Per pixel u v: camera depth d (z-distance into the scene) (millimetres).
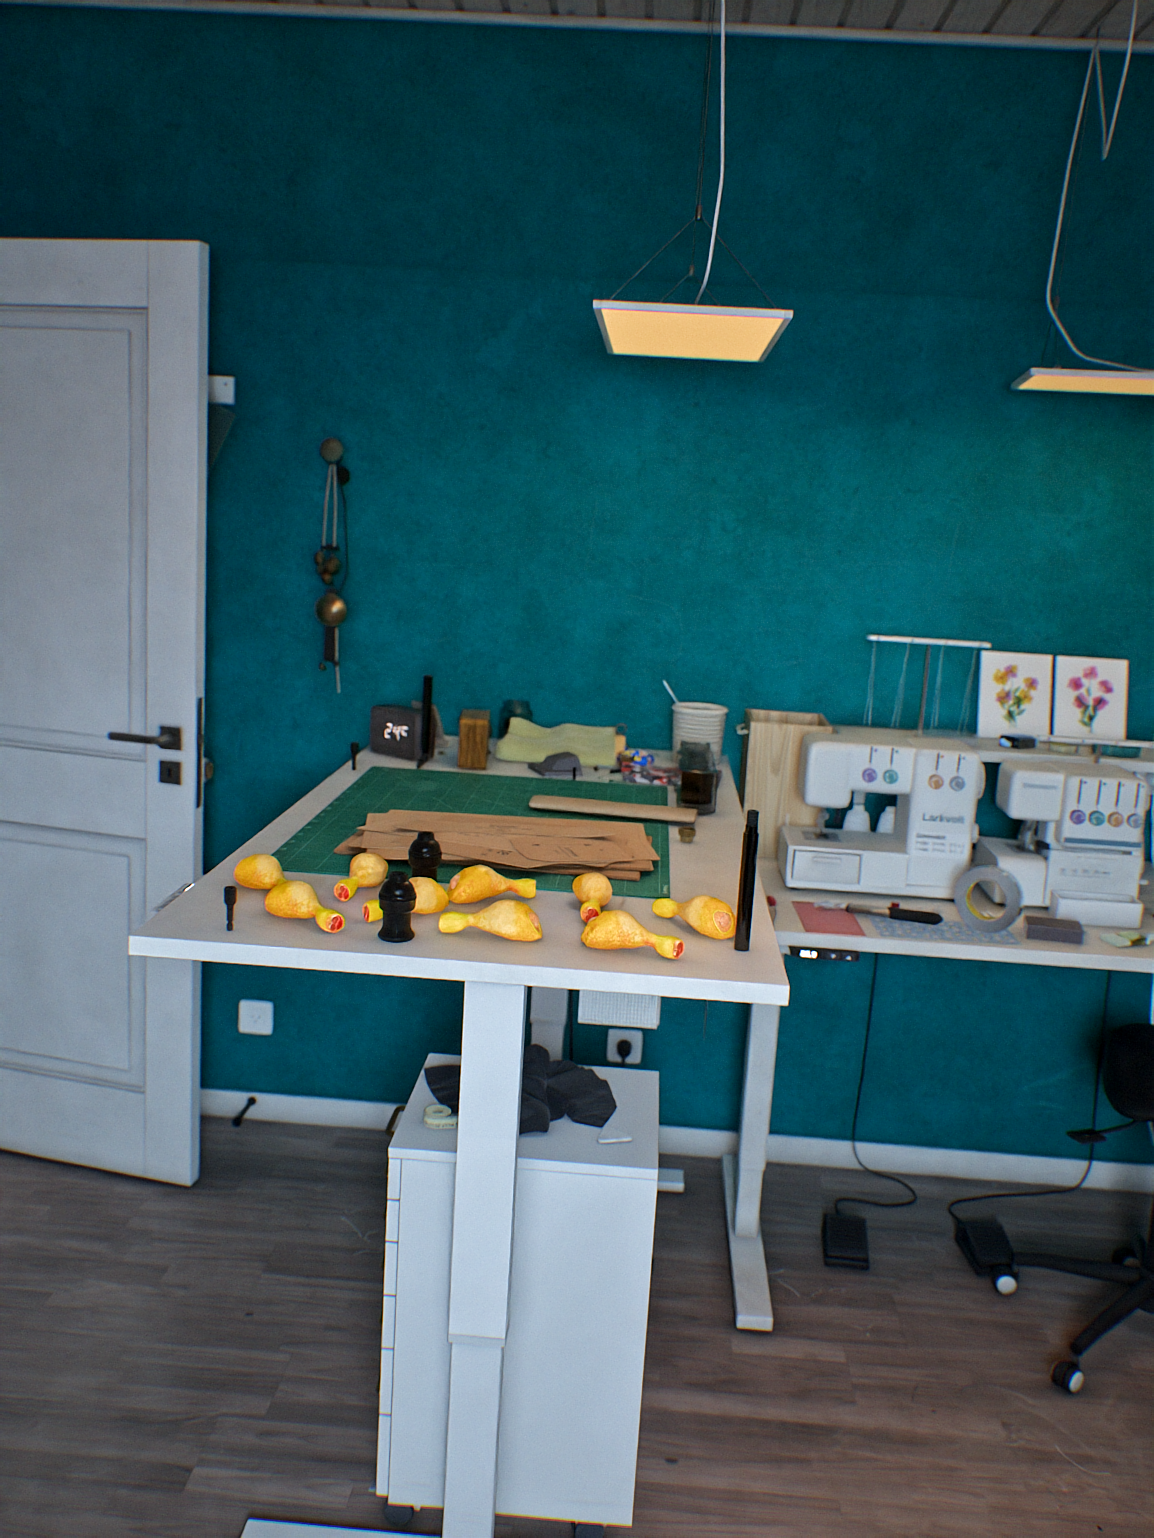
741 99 2817
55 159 3028
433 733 2957
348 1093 3508
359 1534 2096
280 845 2169
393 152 2955
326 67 2839
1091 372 2608
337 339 3181
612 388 3164
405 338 3172
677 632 3254
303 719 3344
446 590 3268
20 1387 2434
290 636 3310
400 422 3206
